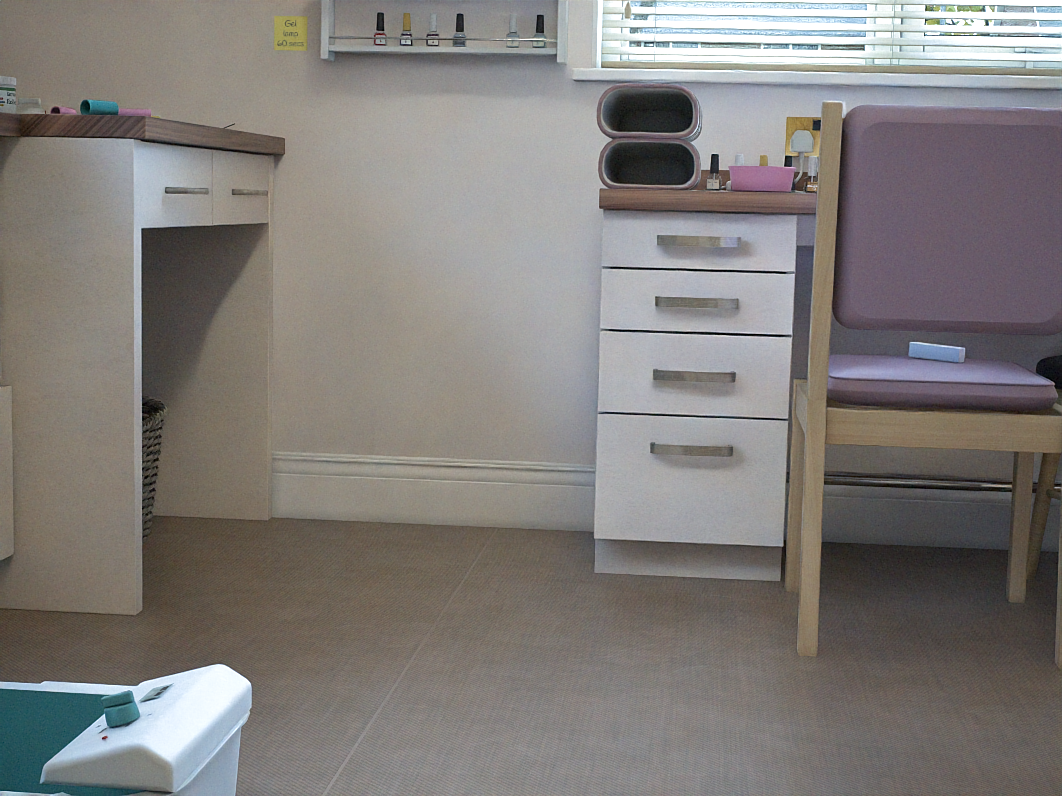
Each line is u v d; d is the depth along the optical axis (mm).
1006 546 3672
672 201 3153
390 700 2464
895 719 2431
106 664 2613
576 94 3674
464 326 3759
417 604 3050
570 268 3719
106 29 3766
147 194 2906
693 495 3243
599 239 3705
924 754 2278
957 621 3021
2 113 2751
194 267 3748
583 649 2772
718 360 3208
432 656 2707
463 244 3738
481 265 3739
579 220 3705
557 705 2460
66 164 2838
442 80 3701
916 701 2523
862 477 3497
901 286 2703
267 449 3779
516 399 3766
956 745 2319
